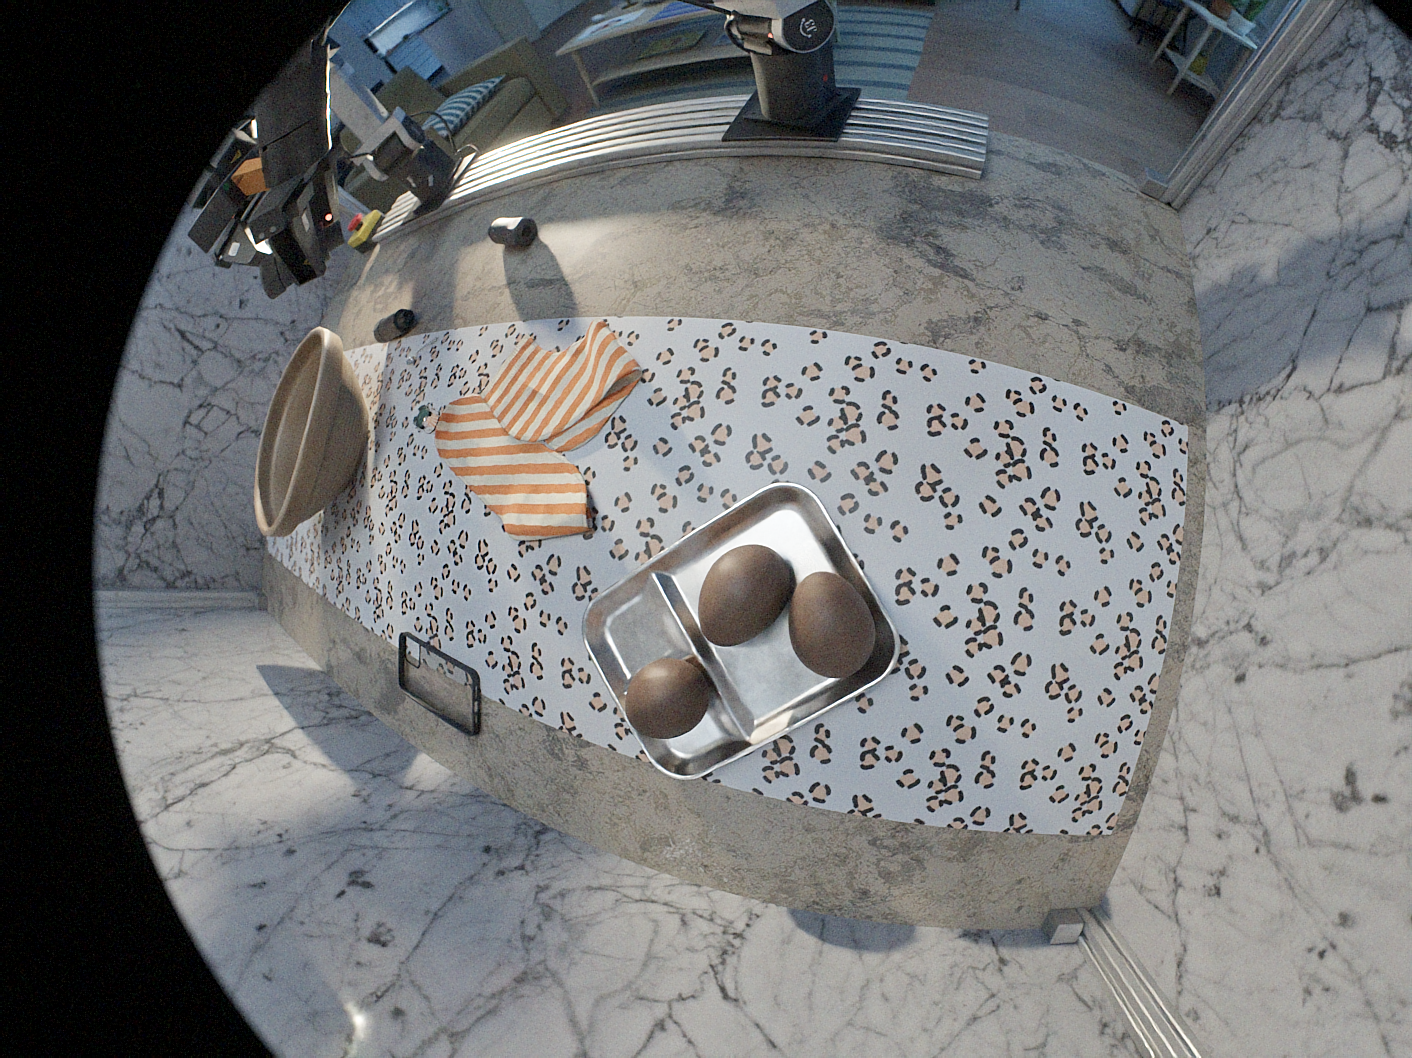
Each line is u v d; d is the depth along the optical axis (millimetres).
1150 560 331
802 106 294
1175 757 303
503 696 332
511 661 333
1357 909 83
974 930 319
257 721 160
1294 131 125
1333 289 157
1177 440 334
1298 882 135
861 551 333
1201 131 228
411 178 262
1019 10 1151
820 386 338
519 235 327
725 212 348
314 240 84
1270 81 109
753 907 314
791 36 196
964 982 250
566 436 337
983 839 325
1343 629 166
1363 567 156
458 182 331
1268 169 180
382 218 343
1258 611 249
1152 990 191
